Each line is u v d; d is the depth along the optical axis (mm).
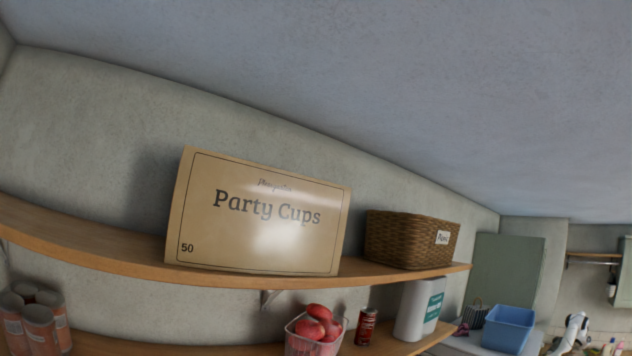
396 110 479
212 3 241
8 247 202
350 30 278
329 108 531
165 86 459
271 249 378
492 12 180
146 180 441
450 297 1248
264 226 373
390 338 716
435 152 679
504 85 295
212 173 332
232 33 306
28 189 258
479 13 189
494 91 320
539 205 1110
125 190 412
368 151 802
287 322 632
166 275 270
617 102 176
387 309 889
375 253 695
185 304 476
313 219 421
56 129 304
